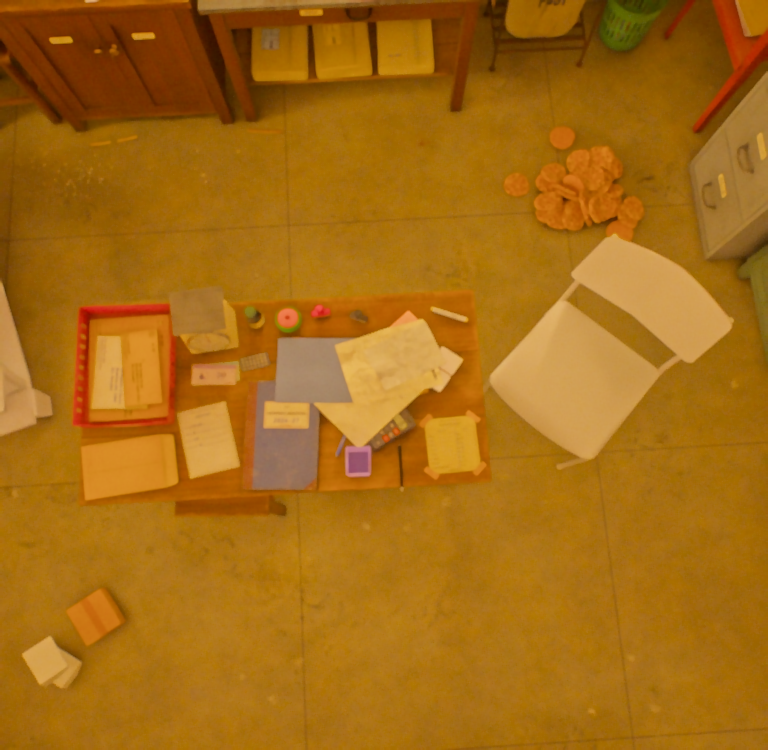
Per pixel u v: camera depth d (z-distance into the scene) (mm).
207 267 3037
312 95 3225
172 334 2131
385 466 2095
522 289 3020
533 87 3239
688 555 2776
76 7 2402
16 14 2417
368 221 3087
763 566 2767
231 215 3092
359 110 3209
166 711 2642
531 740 2625
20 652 2687
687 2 3083
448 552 2775
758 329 2984
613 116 3207
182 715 2639
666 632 2711
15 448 2860
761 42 2659
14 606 2724
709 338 2204
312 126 3190
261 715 2640
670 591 2745
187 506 2360
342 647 2695
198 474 2087
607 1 3114
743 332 2981
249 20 2564
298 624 2713
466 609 2728
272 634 2705
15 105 3209
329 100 3220
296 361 2148
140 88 2896
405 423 2095
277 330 2187
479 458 2100
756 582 2754
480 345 2964
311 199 3110
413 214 3096
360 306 2206
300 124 3192
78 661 2627
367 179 3133
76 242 3061
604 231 3081
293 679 2669
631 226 3046
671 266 2116
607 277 2318
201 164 3146
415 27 2987
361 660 2685
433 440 2112
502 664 2683
